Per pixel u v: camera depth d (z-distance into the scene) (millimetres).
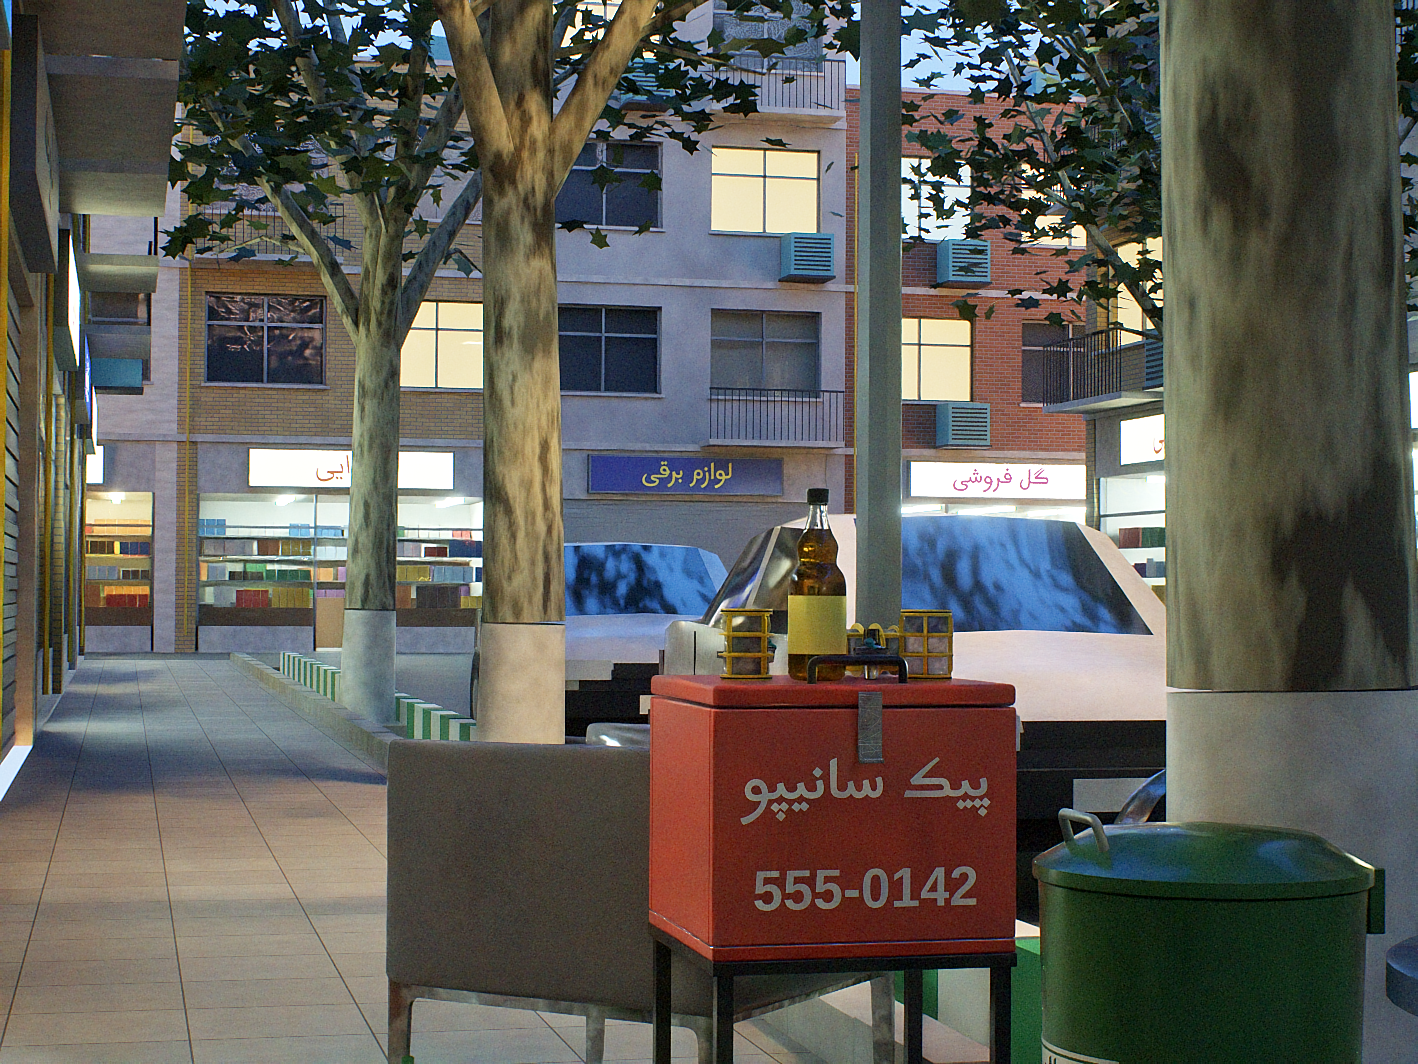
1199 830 2684
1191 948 2557
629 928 3973
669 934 3686
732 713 3424
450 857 4157
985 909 3507
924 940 3487
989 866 3510
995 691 3518
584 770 4027
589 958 4012
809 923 3444
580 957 4021
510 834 4096
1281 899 2559
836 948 3452
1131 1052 2586
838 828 3457
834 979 4224
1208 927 2553
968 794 3505
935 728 3495
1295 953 2563
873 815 3470
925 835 3488
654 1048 3803
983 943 3505
